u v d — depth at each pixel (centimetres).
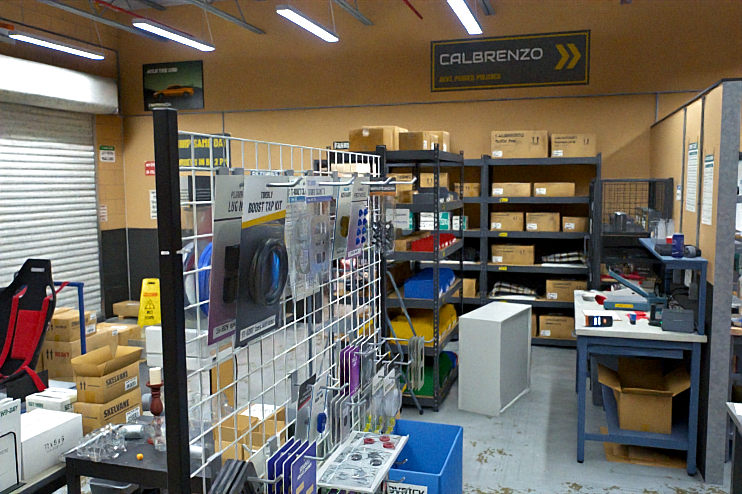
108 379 264.4
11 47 720.5
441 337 539.6
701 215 419.9
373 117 792.1
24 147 735.4
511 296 729.0
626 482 393.4
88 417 262.1
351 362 152.5
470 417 503.4
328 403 149.4
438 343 513.1
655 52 692.9
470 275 765.3
